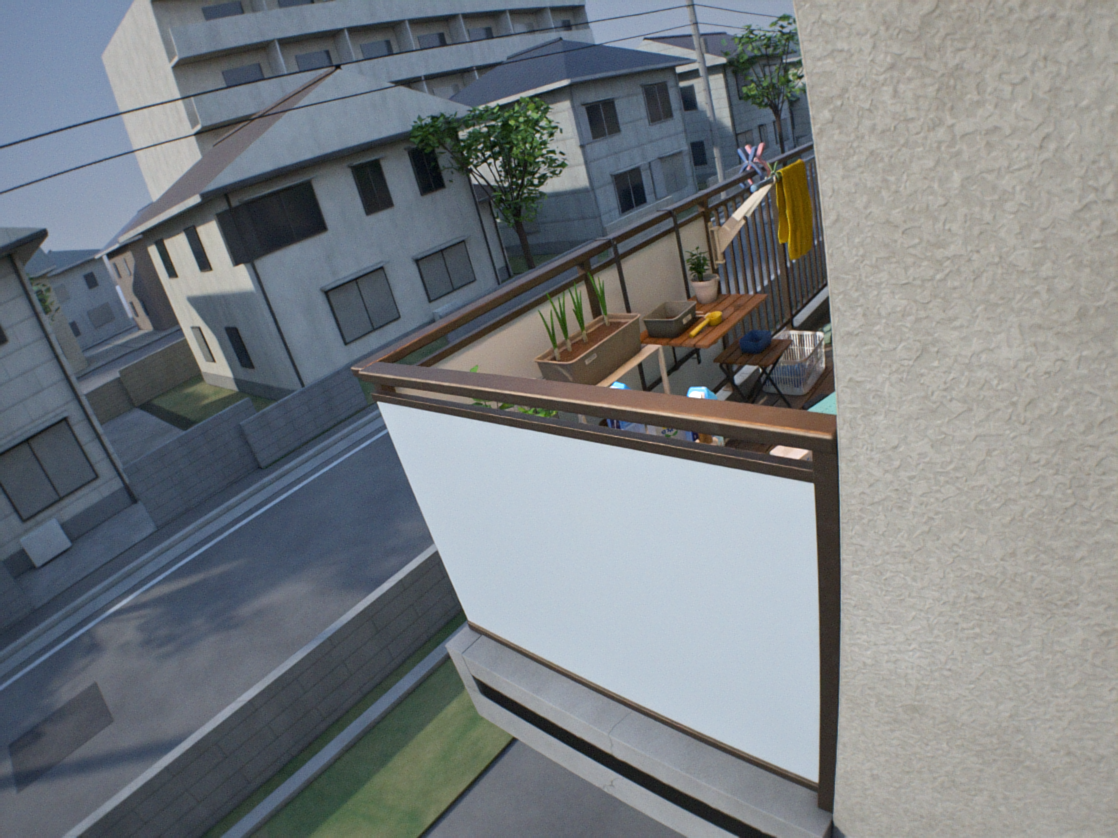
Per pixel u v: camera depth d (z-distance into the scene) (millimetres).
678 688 1520
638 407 1101
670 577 1321
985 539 781
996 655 847
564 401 1212
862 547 924
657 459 1172
